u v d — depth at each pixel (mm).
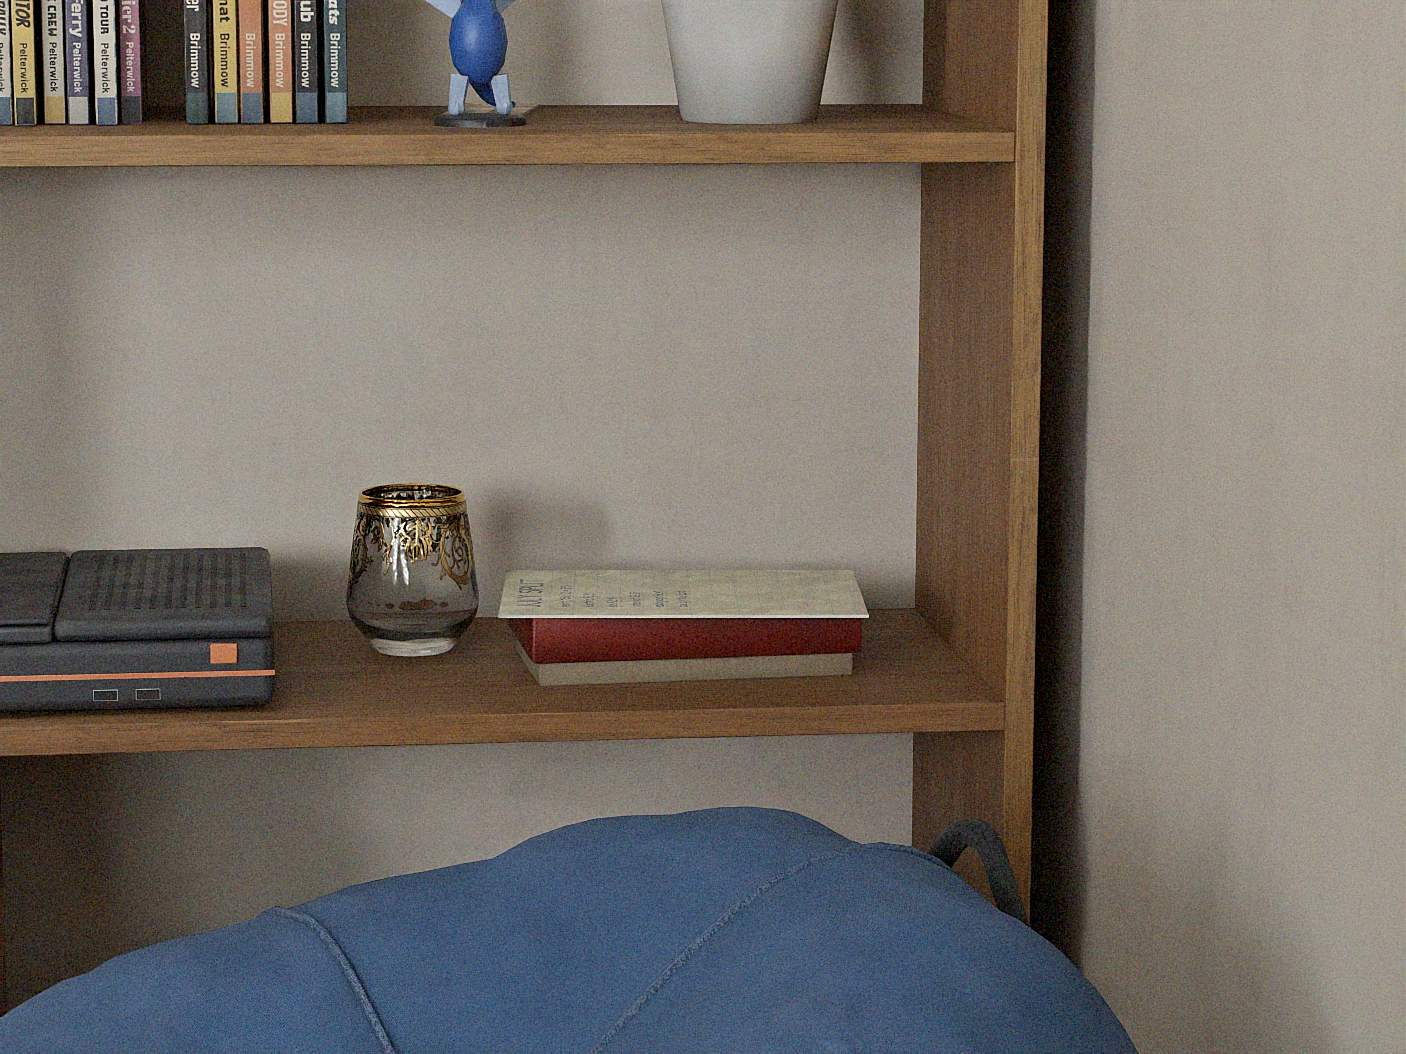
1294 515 1782
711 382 2471
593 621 2227
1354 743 1692
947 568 2367
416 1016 1725
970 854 2309
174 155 2075
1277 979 1827
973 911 1612
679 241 2452
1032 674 2192
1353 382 1684
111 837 2473
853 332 2478
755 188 2452
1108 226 2153
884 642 2369
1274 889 1829
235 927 1810
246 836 2485
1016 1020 1544
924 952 1570
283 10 2167
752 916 1666
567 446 2466
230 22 2164
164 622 2138
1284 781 1808
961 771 2333
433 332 2441
